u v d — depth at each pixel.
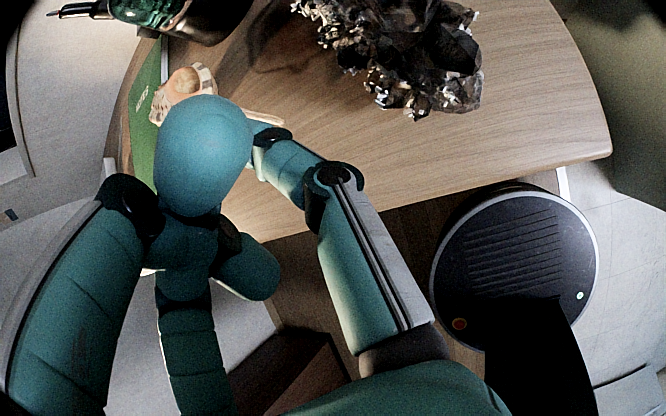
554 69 0.058
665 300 0.294
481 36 0.069
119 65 0.224
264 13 0.109
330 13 0.068
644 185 0.268
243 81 0.133
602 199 0.483
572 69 0.053
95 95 0.240
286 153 0.076
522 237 0.480
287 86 0.120
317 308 1.227
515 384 0.320
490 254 0.531
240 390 0.860
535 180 0.608
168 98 0.113
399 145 0.104
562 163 0.071
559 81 0.059
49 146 0.224
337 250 0.054
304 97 0.118
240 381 0.929
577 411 0.173
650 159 0.214
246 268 0.074
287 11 0.102
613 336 0.507
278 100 0.126
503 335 0.468
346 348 1.228
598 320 0.554
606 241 0.501
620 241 0.462
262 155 0.081
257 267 0.077
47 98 0.127
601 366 0.546
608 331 0.524
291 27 0.105
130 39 0.189
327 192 0.064
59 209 0.467
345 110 0.110
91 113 0.274
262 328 1.293
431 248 0.854
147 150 0.210
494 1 0.058
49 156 0.247
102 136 0.374
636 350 0.407
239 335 1.150
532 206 0.450
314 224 0.074
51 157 0.257
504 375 0.358
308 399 0.907
